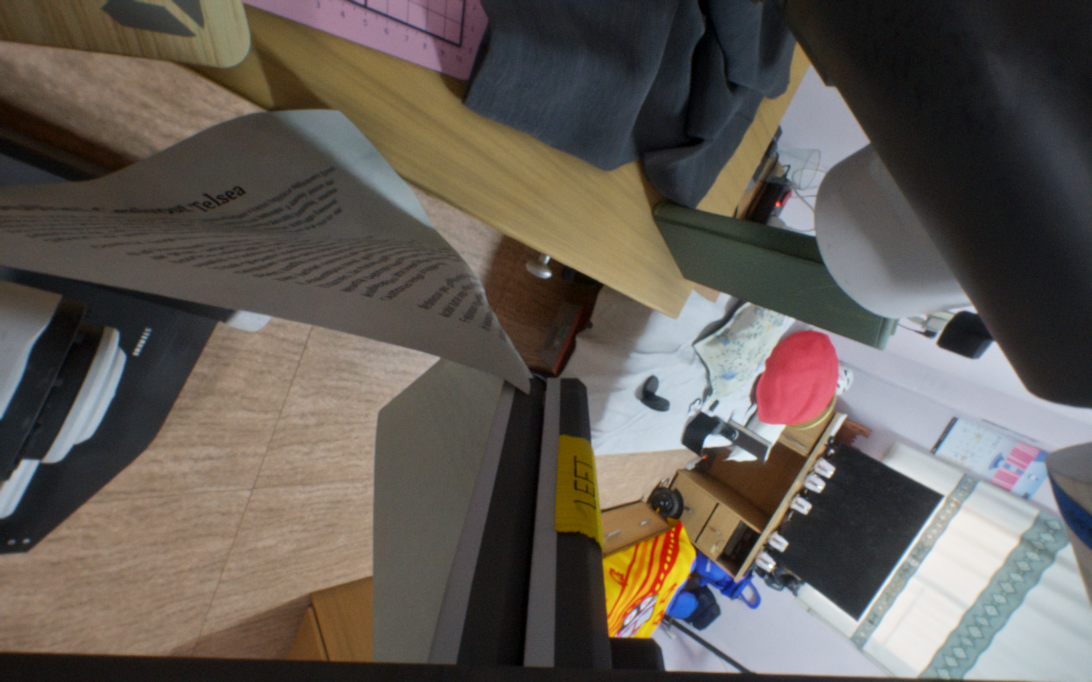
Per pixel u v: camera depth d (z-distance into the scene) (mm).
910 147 77
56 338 277
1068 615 2188
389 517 142
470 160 254
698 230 368
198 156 190
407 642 94
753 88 364
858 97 81
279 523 1122
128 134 650
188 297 84
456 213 1076
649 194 382
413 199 258
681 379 1413
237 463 979
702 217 359
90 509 826
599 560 51
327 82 192
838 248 135
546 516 55
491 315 125
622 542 2315
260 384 937
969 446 2576
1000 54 63
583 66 238
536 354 1529
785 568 2881
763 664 3078
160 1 125
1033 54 62
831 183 139
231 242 132
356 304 97
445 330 95
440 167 243
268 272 107
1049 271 70
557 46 222
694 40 284
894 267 123
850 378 2770
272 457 1029
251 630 1212
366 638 1242
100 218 133
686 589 3287
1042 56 61
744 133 435
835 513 2686
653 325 1146
